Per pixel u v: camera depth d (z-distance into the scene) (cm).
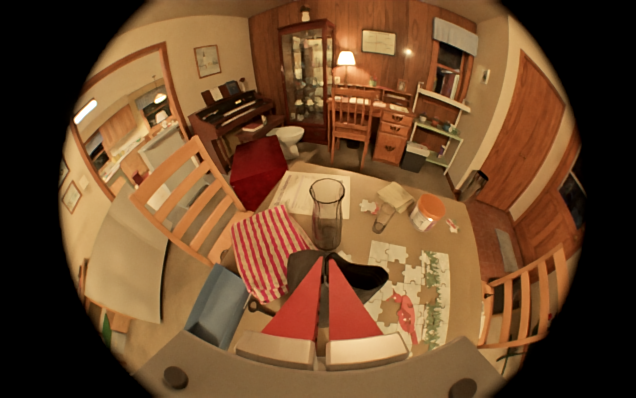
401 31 90.4
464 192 127.6
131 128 138.8
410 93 150.5
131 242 51.1
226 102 149.4
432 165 191.3
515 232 89.9
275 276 31.2
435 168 186.1
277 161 103.3
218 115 144.3
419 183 162.0
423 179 167.5
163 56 46.1
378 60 134.0
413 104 159.6
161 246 86.5
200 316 22.6
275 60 169.3
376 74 150.0
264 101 193.9
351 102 144.2
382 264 35.5
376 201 51.3
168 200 38.5
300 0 81.6
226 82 139.5
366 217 46.7
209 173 185.8
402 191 52.6
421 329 21.5
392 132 152.1
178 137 101.0
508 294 22.2
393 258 36.4
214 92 130.6
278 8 93.7
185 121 121.3
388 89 145.3
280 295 30.1
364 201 51.0
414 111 166.1
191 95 113.5
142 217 72.1
